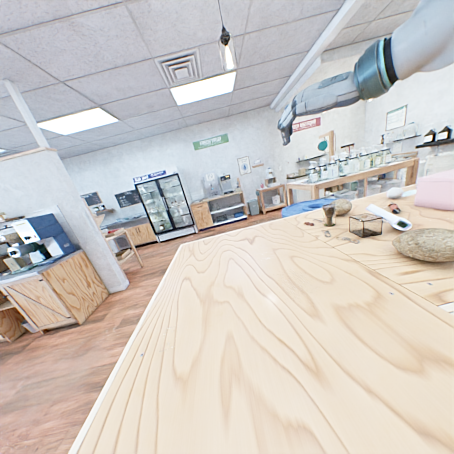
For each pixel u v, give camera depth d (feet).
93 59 5.548
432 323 0.989
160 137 13.924
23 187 6.396
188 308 1.631
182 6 4.640
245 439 0.739
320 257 1.894
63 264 6.331
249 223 13.609
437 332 0.940
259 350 1.087
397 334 0.980
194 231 14.391
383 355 0.902
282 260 2.028
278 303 1.416
